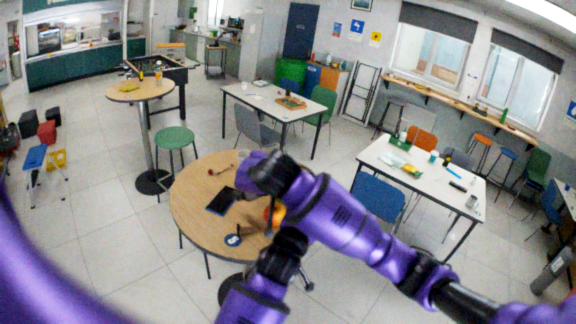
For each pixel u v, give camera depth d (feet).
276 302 1.303
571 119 6.924
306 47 16.591
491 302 0.835
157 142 5.304
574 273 3.980
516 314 0.582
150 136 9.728
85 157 7.237
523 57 8.156
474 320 0.804
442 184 5.779
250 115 7.529
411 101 12.987
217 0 22.423
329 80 14.619
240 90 9.720
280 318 1.255
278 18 16.816
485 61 9.692
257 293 1.308
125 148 8.503
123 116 10.809
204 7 23.521
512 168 9.793
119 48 16.701
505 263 5.777
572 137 7.004
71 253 3.788
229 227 2.494
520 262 5.700
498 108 10.055
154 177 7.166
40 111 9.051
